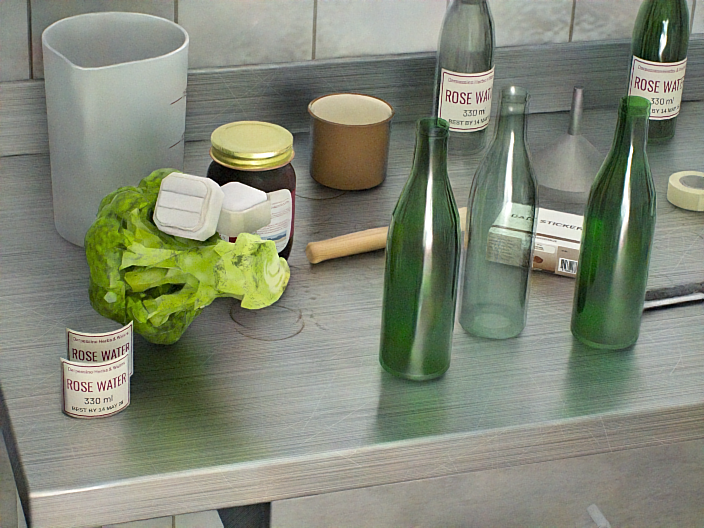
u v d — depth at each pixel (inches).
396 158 73.05
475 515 56.96
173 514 52.75
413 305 61.95
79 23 64.70
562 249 63.95
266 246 54.59
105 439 53.52
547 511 57.84
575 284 63.96
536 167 70.79
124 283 55.67
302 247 65.48
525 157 73.80
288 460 53.16
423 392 56.84
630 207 69.98
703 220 69.26
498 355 59.17
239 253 54.30
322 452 53.52
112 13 65.08
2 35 69.59
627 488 58.47
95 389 54.04
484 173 72.16
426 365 58.35
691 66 79.43
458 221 66.70
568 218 65.94
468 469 55.47
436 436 54.61
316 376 57.39
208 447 53.42
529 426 55.48
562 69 77.42
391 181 71.02
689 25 79.24
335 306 61.61
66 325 59.50
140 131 62.16
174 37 64.48
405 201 69.43
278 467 53.14
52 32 63.60
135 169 62.82
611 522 58.96
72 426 54.07
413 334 60.14
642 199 70.70
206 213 55.25
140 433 53.91
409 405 56.10
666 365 59.14
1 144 70.92
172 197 55.32
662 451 58.20
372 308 61.61
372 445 53.99
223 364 57.76
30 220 66.33
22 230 65.56
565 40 77.62
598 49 77.52
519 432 55.42
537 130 76.42
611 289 63.76
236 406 55.54
